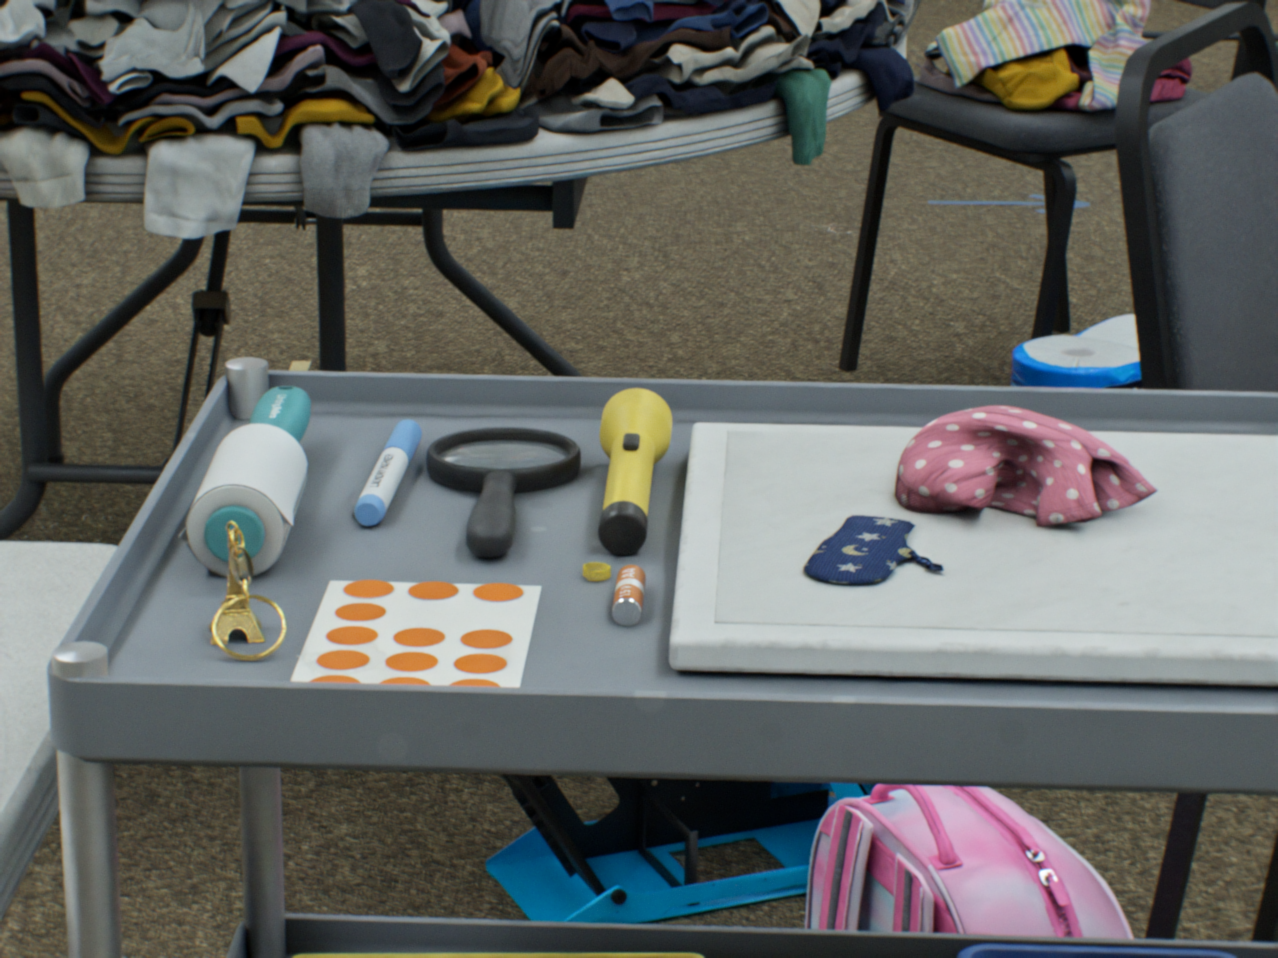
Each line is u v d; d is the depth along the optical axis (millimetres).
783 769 1386
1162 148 2507
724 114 3156
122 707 1392
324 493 1697
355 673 1455
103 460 4439
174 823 3304
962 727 1375
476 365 4894
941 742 1378
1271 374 2714
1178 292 2522
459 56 3105
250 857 1912
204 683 1387
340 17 3022
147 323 5103
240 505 1559
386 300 5247
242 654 1477
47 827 1640
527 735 1387
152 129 2921
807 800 3301
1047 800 3377
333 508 1674
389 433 1798
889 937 1929
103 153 2956
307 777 3418
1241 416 1812
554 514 1668
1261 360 2690
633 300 5259
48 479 3318
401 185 2984
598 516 1666
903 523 1583
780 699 1376
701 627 1460
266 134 2942
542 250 5567
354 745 1392
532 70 3113
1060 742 1375
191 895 3144
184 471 1693
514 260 5500
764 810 3285
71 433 4554
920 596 1497
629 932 1937
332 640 1493
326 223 3236
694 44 3153
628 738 1385
